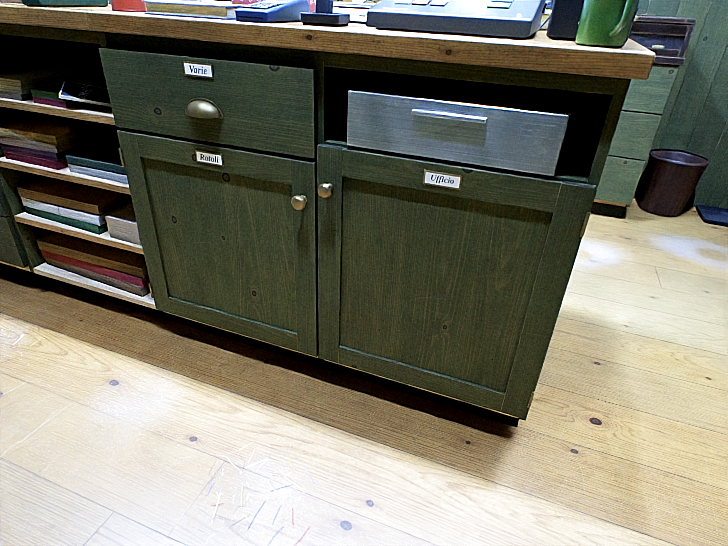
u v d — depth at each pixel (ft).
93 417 4.010
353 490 3.524
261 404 4.217
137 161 3.987
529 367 3.513
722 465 3.863
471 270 3.346
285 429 3.988
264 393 4.334
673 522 3.413
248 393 4.326
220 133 3.552
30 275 5.804
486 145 2.899
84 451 3.715
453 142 2.963
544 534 3.294
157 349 4.795
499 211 3.074
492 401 3.791
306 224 3.651
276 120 3.330
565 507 3.478
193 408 4.143
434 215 3.254
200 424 3.995
